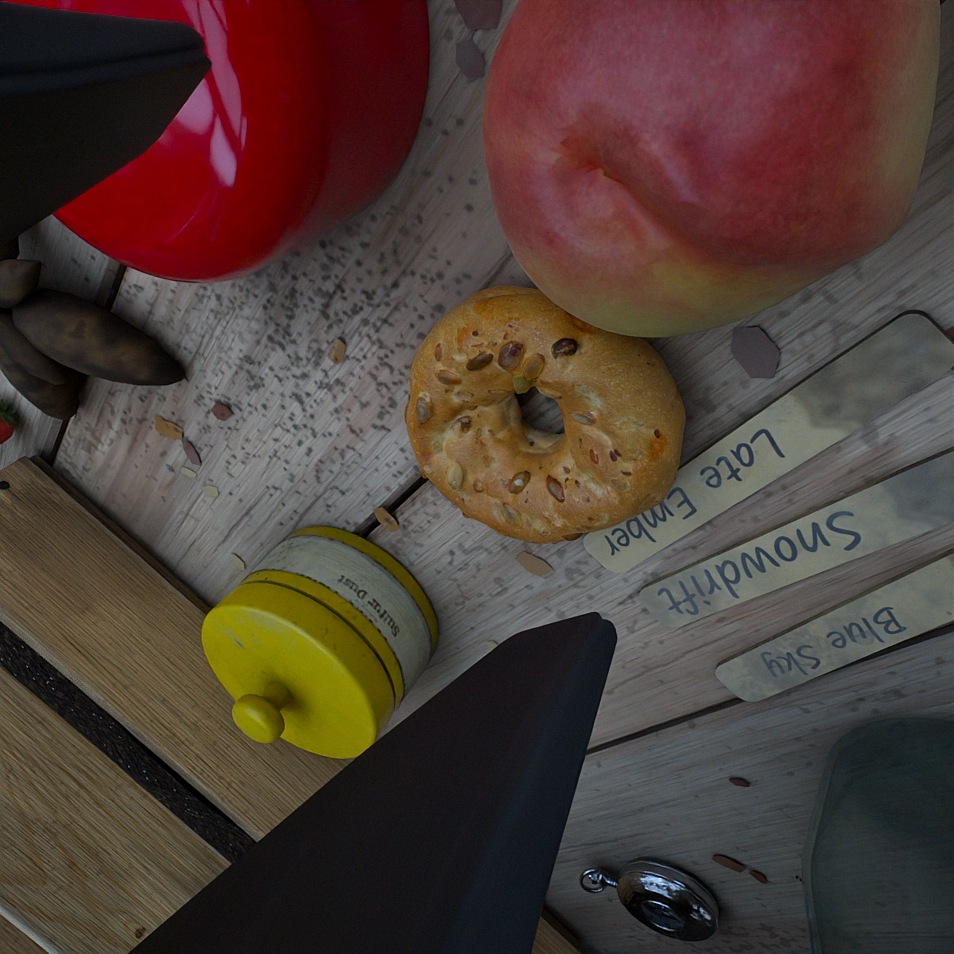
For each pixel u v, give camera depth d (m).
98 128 0.059
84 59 0.052
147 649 0.404
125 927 0.347
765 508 0.247
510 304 0.224
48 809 0.352
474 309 0.230
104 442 0.395
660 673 0.310
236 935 0.067
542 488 0.249
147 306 0.324
